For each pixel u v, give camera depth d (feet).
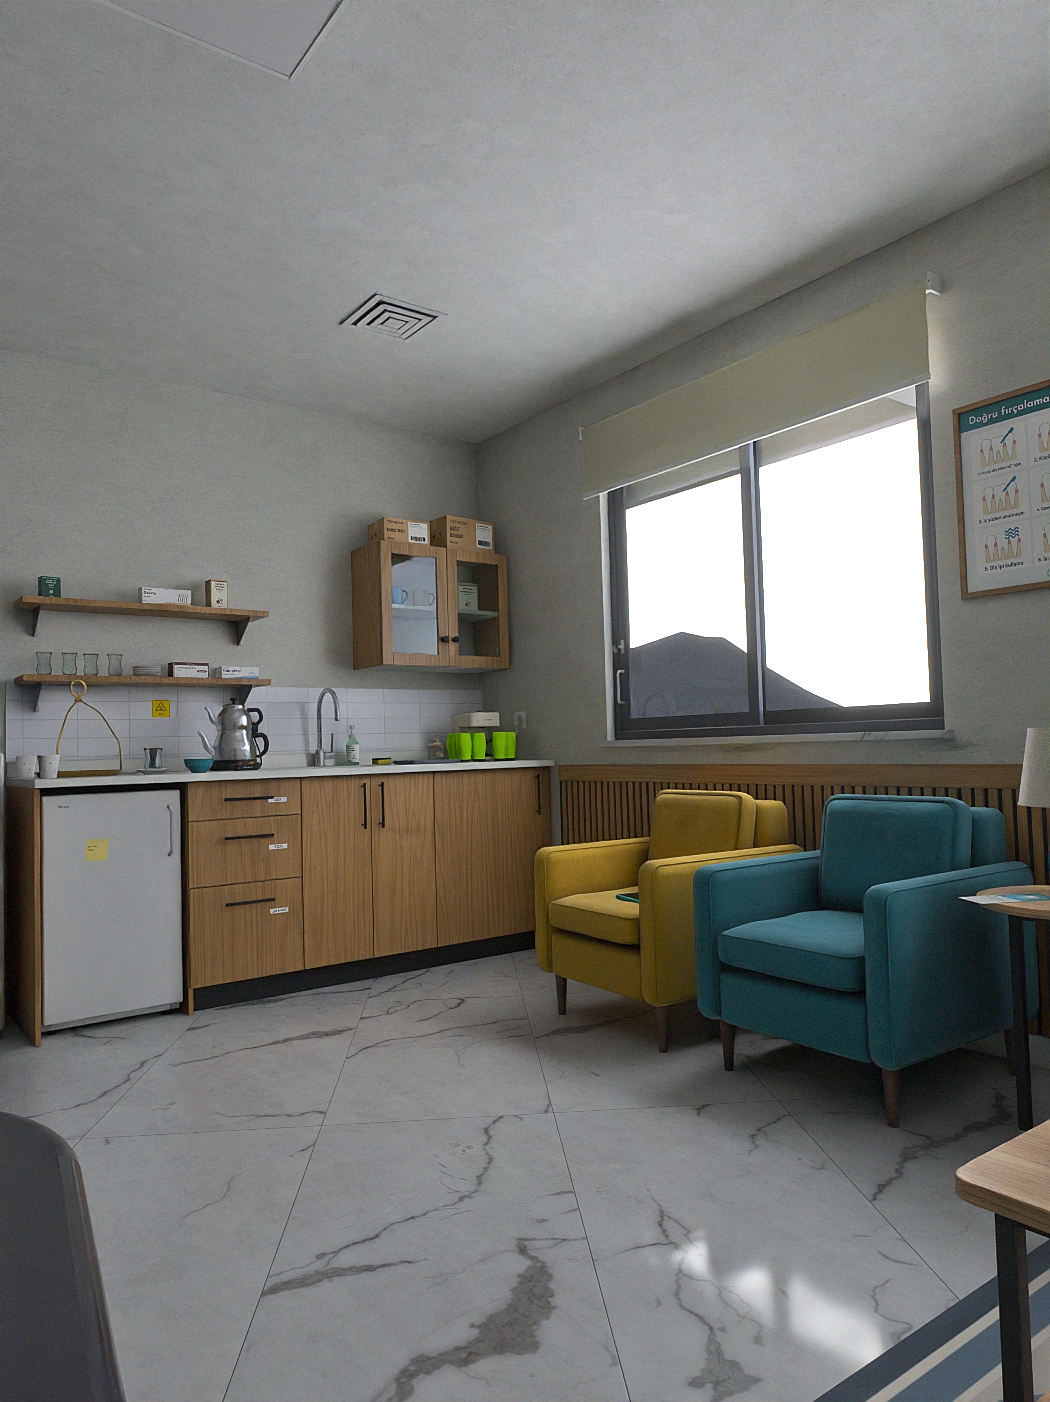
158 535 13.589
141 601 12.974
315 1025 11.160
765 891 9.554
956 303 9.851
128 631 13.281
